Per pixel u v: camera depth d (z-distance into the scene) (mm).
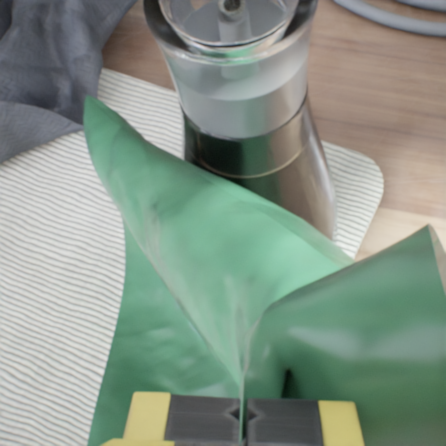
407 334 150
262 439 141
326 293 157
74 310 481
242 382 173
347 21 550
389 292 153
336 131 519
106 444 137
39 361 471
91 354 470
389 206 497
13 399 463
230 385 452
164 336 466
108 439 439
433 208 495
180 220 364
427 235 162
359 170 502
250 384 157
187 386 457
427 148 510
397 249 161
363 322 153
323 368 154
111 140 420
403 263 157
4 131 496
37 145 517
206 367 458
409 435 156
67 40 517
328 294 157
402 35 543
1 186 515
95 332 475
